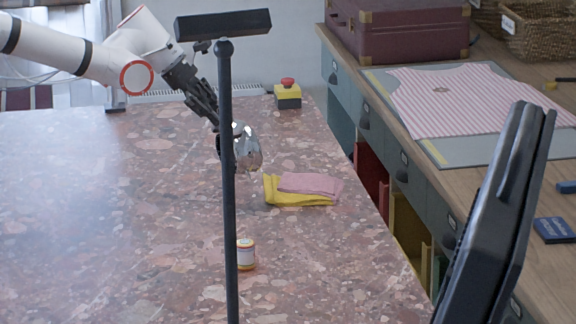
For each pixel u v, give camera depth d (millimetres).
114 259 2590
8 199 2898
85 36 7508
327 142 3221
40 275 2525
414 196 3299
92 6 8197
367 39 3848
